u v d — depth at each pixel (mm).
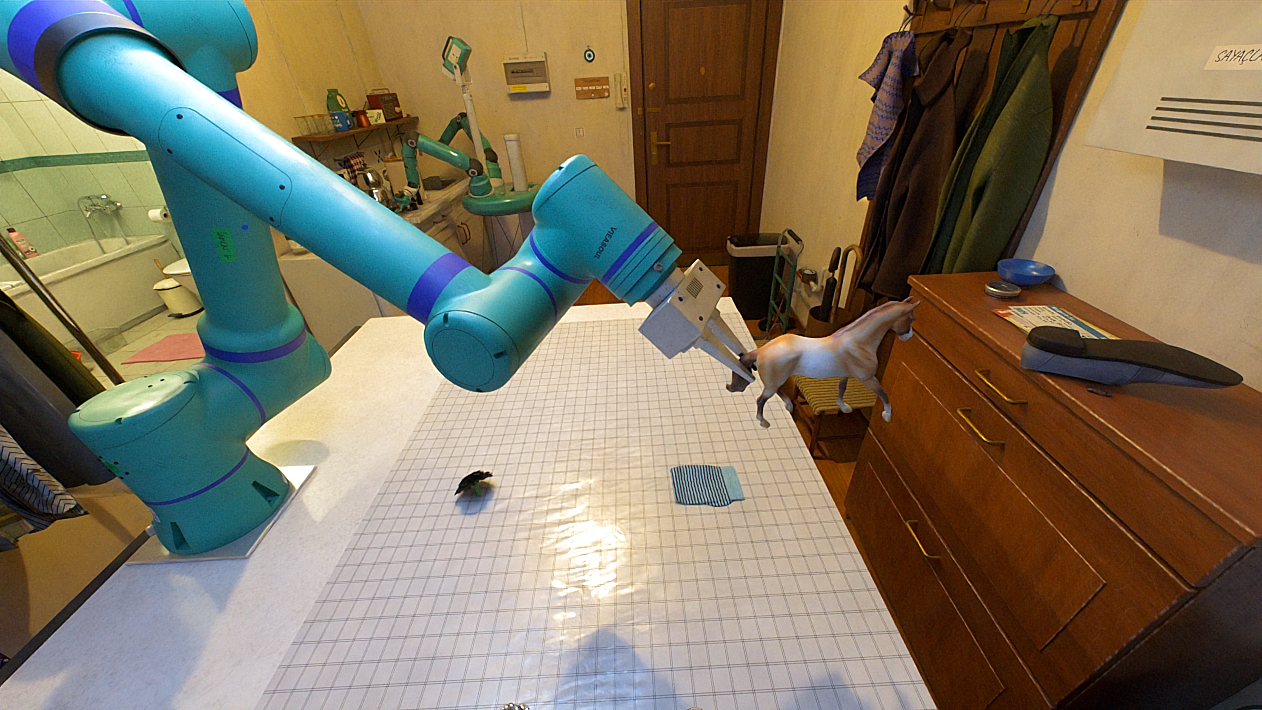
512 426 1055
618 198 506
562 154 3567
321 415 1130
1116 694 818
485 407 1122
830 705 569
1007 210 1212
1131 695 821
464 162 2560
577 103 3371
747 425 1016
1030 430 880
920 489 1249
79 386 1084
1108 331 949
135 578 772
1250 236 772
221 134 433
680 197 3746
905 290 1645
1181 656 736
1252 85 642
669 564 742
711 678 601
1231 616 665
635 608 684
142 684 631
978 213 1195
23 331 992
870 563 1628
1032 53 1054
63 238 3753
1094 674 777
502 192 2803
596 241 503
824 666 606
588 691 595
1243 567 594
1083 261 1067
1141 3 922
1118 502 719
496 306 456
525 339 475
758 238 2956
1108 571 740
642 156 3563
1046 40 1039
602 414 1075
